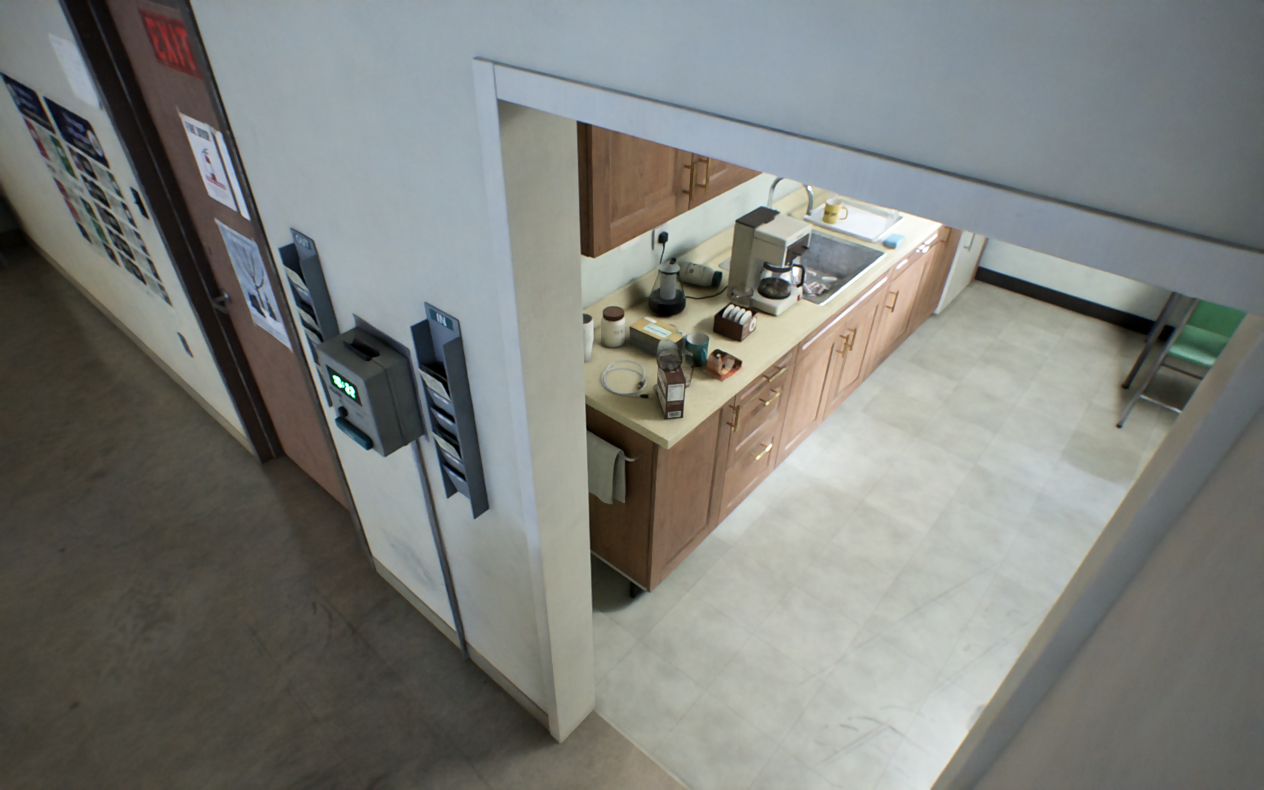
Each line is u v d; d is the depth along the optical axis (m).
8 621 2.702
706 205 2.925
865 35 0.676
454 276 1.393
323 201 1.622
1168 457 0.699
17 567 2.905
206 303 2.866
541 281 1.302
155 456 3.439
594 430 2.411
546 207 1.230
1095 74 0.572
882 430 3.600
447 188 1.265
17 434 3.566
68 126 2.854
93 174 2.952
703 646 2.633
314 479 3.294
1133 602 0.671
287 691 2.484
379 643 2.638
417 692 2.485
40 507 3.171
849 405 3.760
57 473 3.344
